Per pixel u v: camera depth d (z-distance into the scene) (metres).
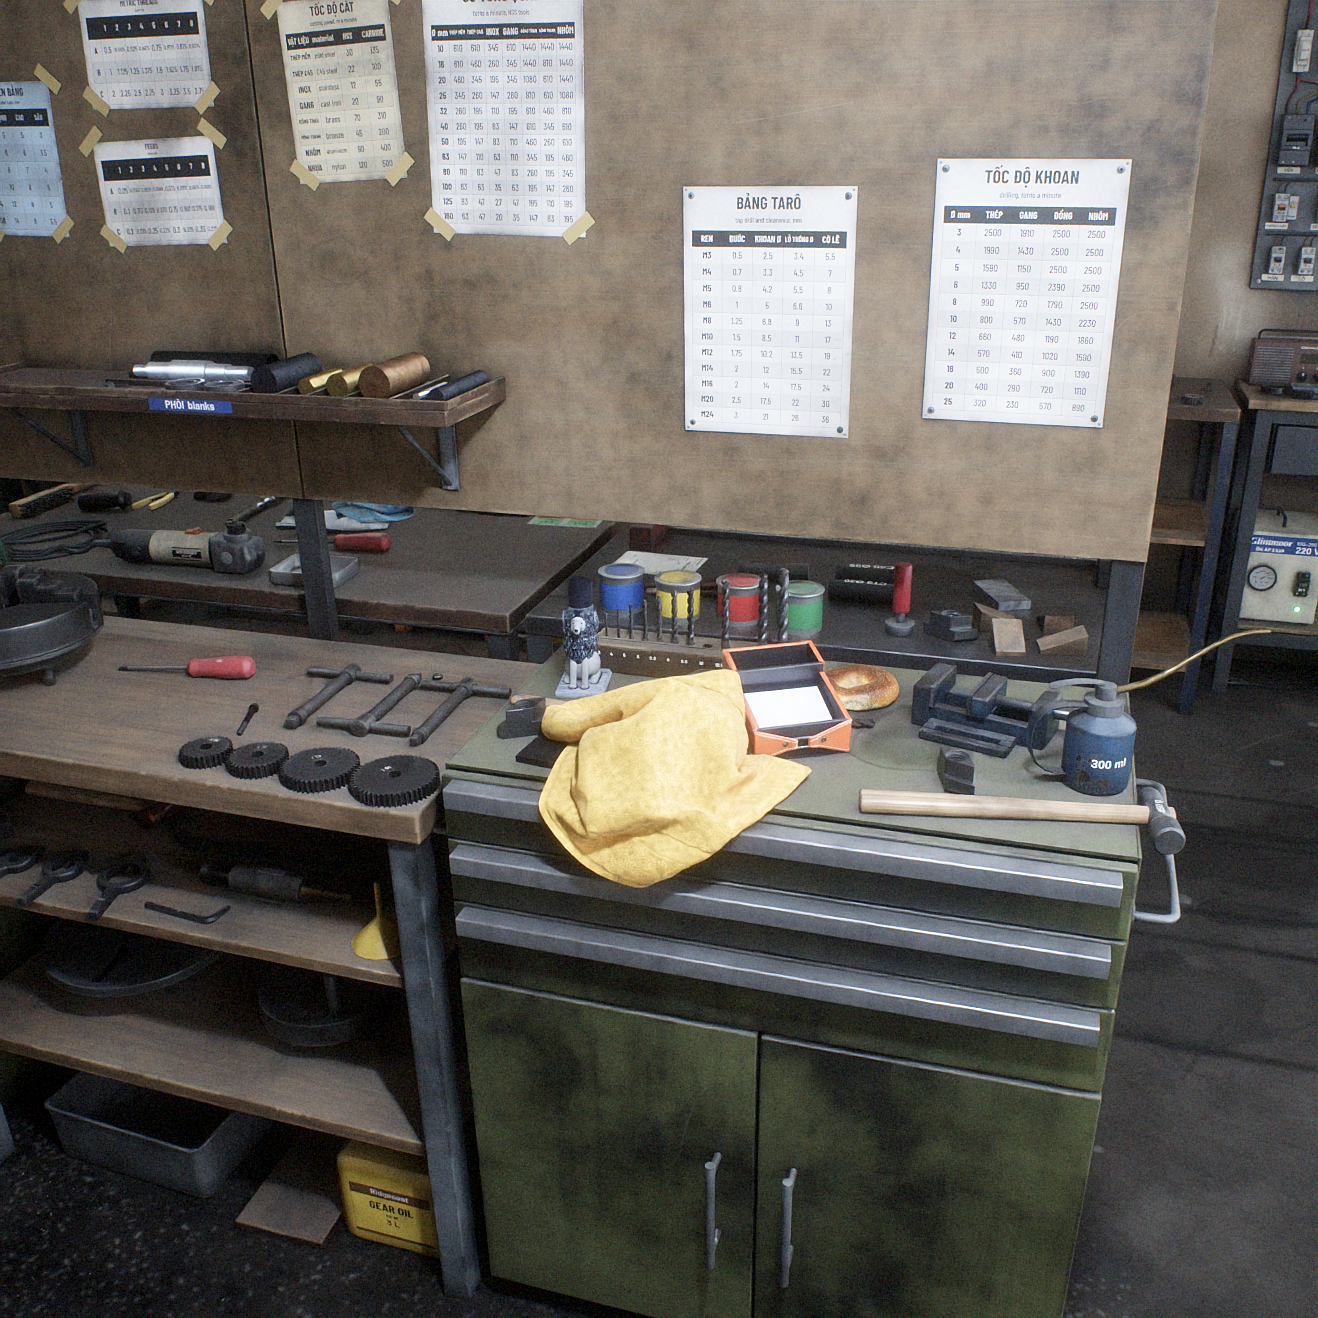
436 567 2.058
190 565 2.069
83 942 1.925
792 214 1.469
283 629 4.146
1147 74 1.305
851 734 1.468
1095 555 1.517
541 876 1.384
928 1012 1.300
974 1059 1.336
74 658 1.855
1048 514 1.515
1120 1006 2.301
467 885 1.456
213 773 1.511
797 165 1.448
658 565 2.045
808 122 1.426
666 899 1.345
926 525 1.566
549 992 1.490
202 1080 1.766
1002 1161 1.375
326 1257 1.809
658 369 1.593
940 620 1.725
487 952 1.486
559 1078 1.528
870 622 1.797
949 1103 1.366
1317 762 3.161
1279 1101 2.061
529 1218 1.644
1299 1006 2.285
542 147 1.528
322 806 1.447
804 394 1.548
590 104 1.491
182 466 1.872
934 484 1.543
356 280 1.671
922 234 1.436
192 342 1.784
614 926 1.421
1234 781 3.079
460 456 1.725
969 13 1.334
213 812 1.924
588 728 1.377
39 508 2.416
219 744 1.547
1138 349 1.413
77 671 1.809
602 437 1.652
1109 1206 1.869
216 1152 1.909
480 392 1.592
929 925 1.274
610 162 1.511
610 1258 1.627
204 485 1.873
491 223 1.584
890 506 1.571
